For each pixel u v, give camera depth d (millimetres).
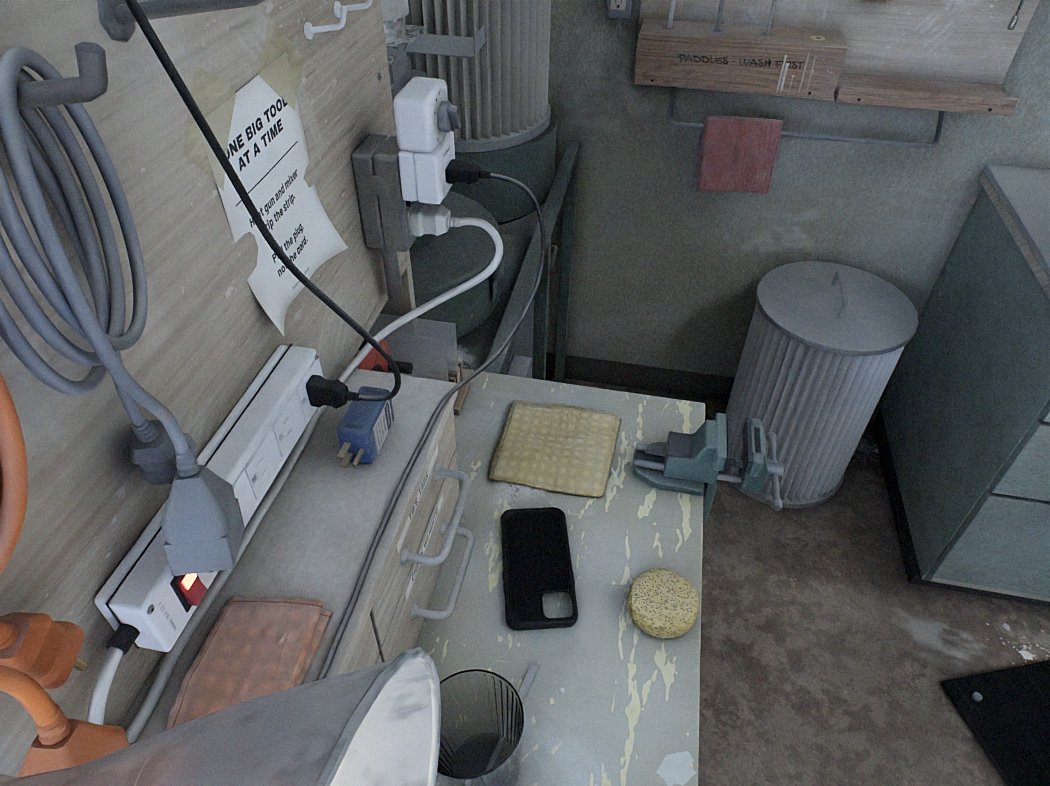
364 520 589
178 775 147
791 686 1644
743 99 1717
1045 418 1351
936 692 1641
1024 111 1622
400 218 718
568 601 762
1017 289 1509
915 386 1959
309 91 590
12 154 262
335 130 646
